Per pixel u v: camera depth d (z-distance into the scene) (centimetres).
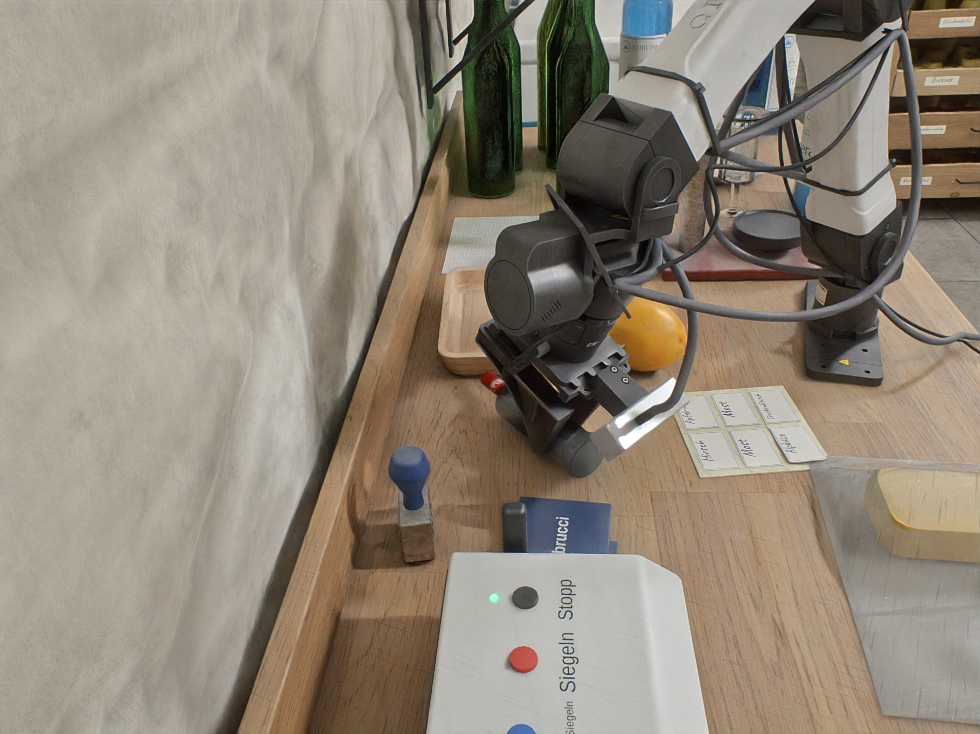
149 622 36.3
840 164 72.0
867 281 81.0
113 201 34.9
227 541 47.0
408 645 56.7
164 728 39.2
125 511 34.2
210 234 44.1
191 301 41.5
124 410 34.0
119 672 34.6
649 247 58.2
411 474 58.8
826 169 73.5
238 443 49.1
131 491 34.6
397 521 66.9
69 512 30.2
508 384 68.2
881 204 75.2
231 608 47.2
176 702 40.7
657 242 58.4
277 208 54.6
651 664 45.5
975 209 325.7
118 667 34.3
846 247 78.1
